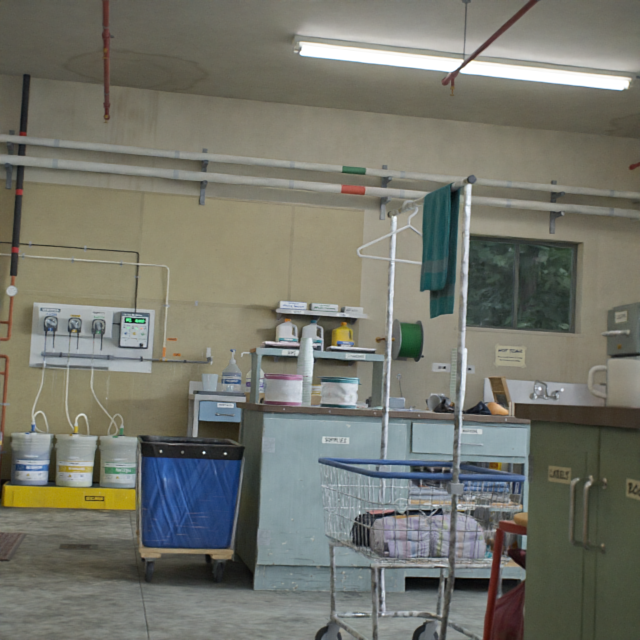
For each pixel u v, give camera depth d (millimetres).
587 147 9416
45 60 8072
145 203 8642
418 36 7122
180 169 8717
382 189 8826
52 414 8406
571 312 9434
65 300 8476
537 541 2304
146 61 7964
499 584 3525
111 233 8576
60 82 8575
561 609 2166
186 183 8720
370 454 5164
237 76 8222
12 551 5797
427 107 8824
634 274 9430
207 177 8551
